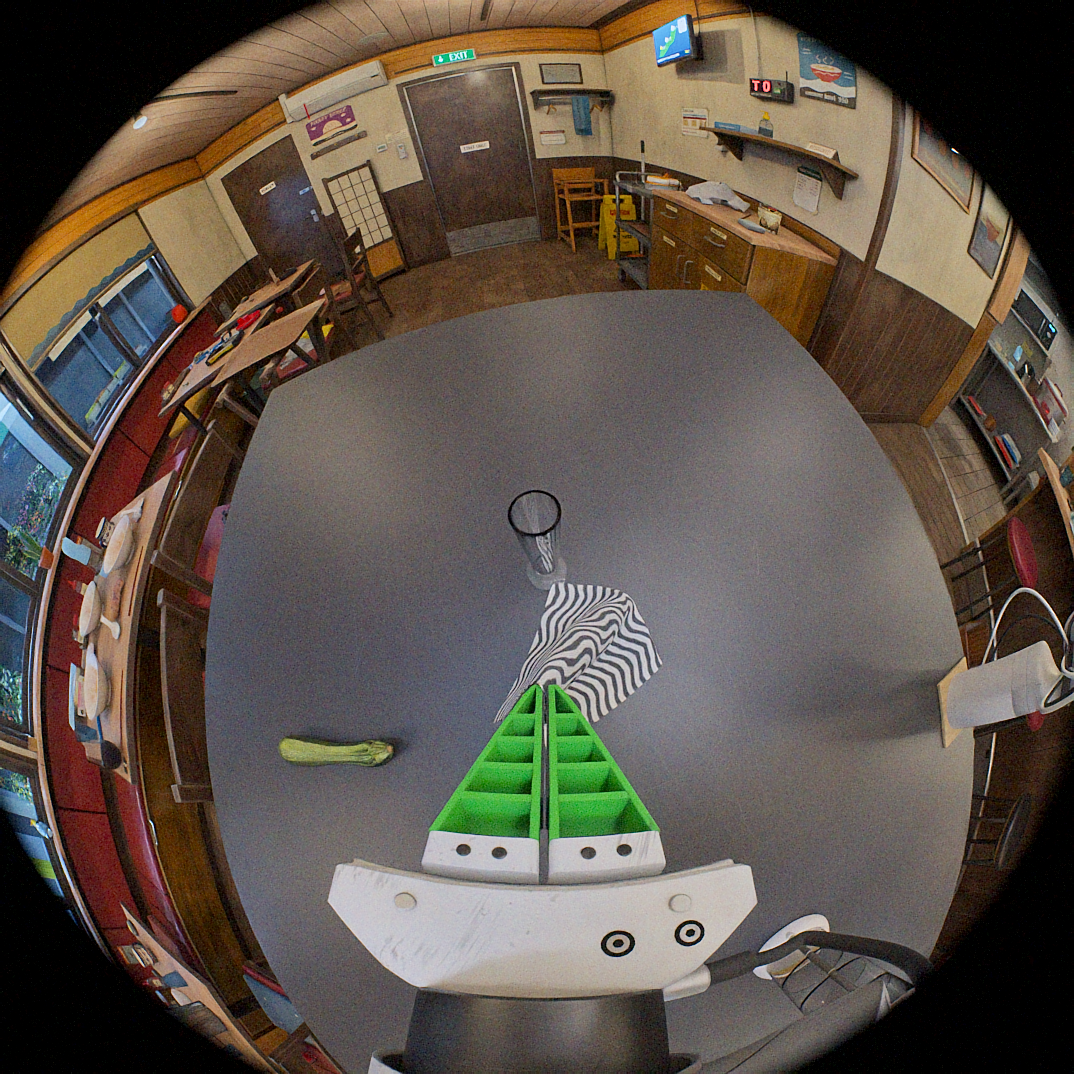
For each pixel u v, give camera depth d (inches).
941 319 22.13
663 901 2.14
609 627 11.09
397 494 19.22
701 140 32.94
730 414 18.92
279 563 18.51
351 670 15.34
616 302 25.46
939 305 19.69
